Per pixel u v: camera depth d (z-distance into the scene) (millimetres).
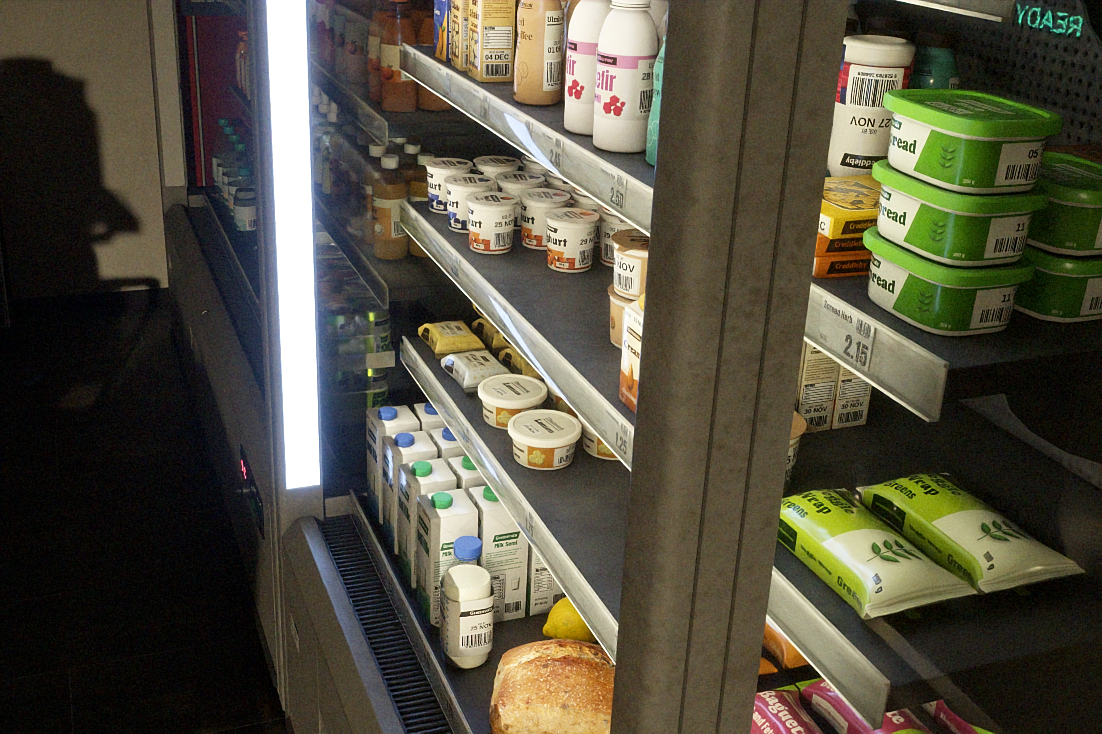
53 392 3936
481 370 1825
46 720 2505
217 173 3591
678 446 653
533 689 1552
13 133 4294
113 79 4347
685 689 718
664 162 624
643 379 674
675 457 656
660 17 1306
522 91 1463
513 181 1800
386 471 1940
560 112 1440
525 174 1841
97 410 3830
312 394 1989
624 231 1409
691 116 593
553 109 1454
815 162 614
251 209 3322
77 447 3599
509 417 1716
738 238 614
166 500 3341
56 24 4214
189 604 2900
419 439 1937
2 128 4275
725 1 565
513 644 1778
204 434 3220
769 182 609
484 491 1771
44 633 2771
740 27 571
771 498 687
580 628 1741
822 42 590
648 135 1209
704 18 573
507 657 1631
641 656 716
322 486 2064
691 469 659
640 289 1370
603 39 1229
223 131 3558
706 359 635
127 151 4456
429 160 1894
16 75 4228
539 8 1424
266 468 2259
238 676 2662
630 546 714
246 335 2836
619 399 1283
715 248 612
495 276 1626
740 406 655
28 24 4183
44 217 4436
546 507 1532
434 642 1774
